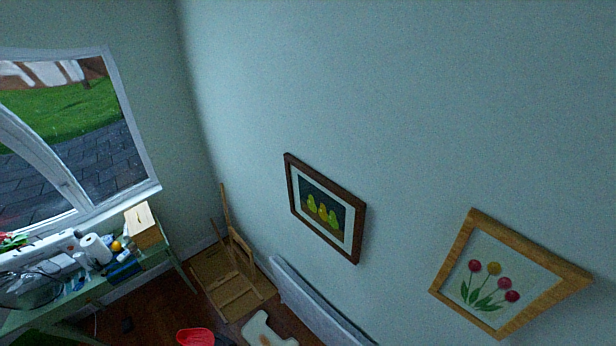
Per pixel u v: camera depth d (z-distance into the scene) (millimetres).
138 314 1933
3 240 1336
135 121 1633
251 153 1340
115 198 1805
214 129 1673
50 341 1570
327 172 897
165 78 1660
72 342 1689
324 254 1204
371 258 922
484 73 394
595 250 354
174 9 1418
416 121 554
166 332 1834
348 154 776
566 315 431
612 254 342
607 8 257
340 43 610
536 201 404
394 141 626
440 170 559
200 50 1322
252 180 1504
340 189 859
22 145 1276
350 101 677
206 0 1031
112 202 1786
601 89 281
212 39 1145
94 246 1436
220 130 1581
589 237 353
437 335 811
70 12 1140
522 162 403
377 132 654
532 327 499
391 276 875
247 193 1689
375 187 748
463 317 675
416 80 508
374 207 789
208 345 1469
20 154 1287
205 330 1554
